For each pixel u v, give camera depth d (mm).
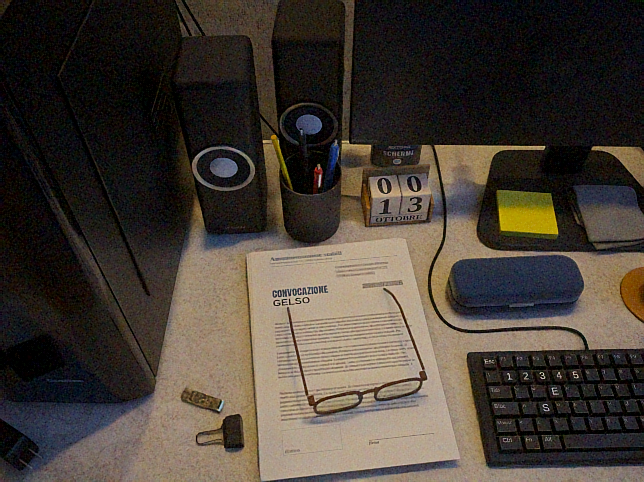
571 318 752
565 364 693
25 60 388
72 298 512
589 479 630
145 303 646
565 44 666
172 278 756
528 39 662
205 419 672
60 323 535
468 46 670
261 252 800
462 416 673
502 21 645
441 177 899
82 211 479
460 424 667
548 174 892
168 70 715
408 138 779
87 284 504
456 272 744
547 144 784
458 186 894
